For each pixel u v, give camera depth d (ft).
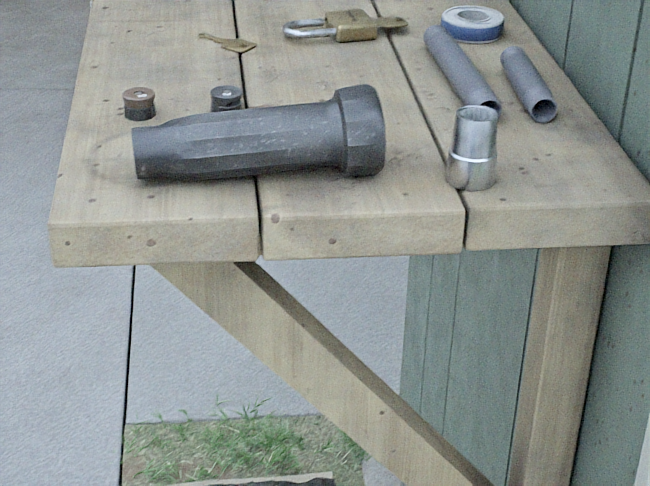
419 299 4.966
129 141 2.454
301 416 6.089
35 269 7.285
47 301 6.970
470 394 4.073
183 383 6.297
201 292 2.535
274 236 2.205
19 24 11.187
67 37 10.907
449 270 4.344
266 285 2.593
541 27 3.066
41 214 7.907
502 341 3.583
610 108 2.581
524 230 2.274
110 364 6.432
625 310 2.546
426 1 3.312
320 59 2.895
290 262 7.431
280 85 2.742
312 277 7.279
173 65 2.837
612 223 2.288
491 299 3.702
